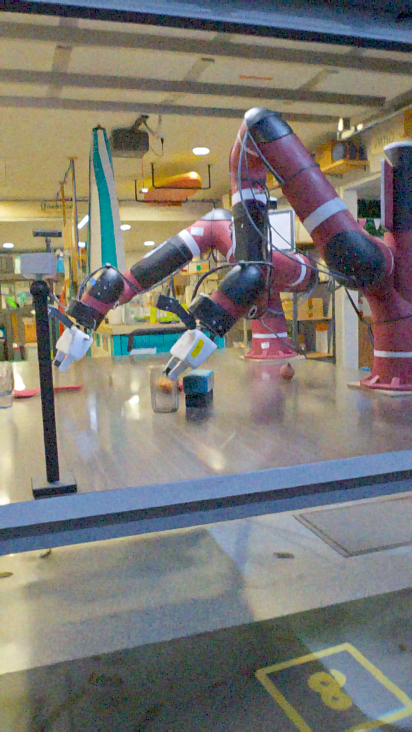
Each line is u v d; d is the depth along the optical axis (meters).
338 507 2.925
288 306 5.751
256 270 1.333
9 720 1.512
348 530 2.640
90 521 0.825
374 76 3.285
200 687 1.621
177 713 1.521
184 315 1.333
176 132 5.010
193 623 1.945
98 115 4.453
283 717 1.492
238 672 1.681
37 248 10.587
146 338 3.101
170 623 1.950
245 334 6.363
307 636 1.846
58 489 0.806
